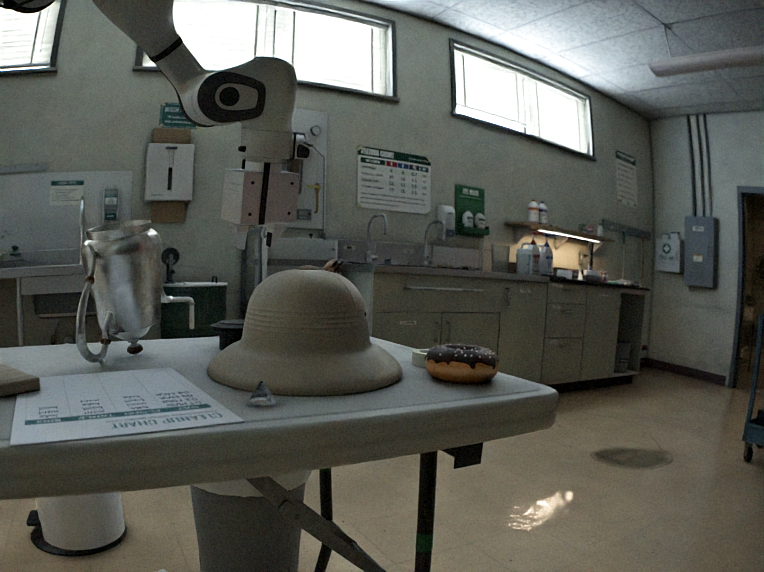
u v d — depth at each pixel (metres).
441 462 2.455
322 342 0.639
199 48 2.973
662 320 5.035
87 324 3.017
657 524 1.677
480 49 3.694
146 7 0.631
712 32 2.366
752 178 3.616
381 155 3.543
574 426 3.011
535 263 3.737
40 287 2.335
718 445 2.511
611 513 1.819
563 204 4.328
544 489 2.100
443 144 3.729
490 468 2.367
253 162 0.844
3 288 2.767
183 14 2.870
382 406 0.555
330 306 0.645
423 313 3.151
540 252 3.823
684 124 4.288
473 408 0.565
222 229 3.233
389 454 0.529
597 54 3.471
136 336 0.786
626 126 4.586
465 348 0.721
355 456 0.513
